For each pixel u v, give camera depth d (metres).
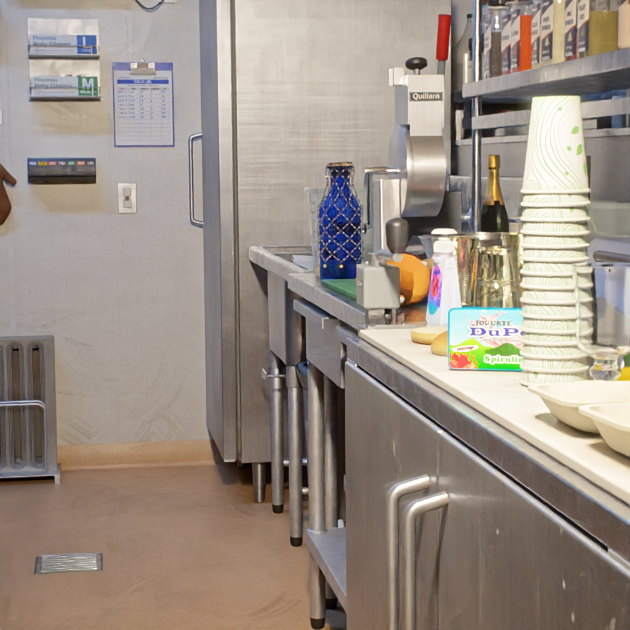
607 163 3.459
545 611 1.284
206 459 5.578
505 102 5.496
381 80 4.807
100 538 4.497
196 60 5.417
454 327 1.795
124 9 5.357
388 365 1.950
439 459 1.658
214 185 4.929
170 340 5.511
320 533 3.562
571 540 1.209
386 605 1.721
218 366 4.953
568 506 1.226
